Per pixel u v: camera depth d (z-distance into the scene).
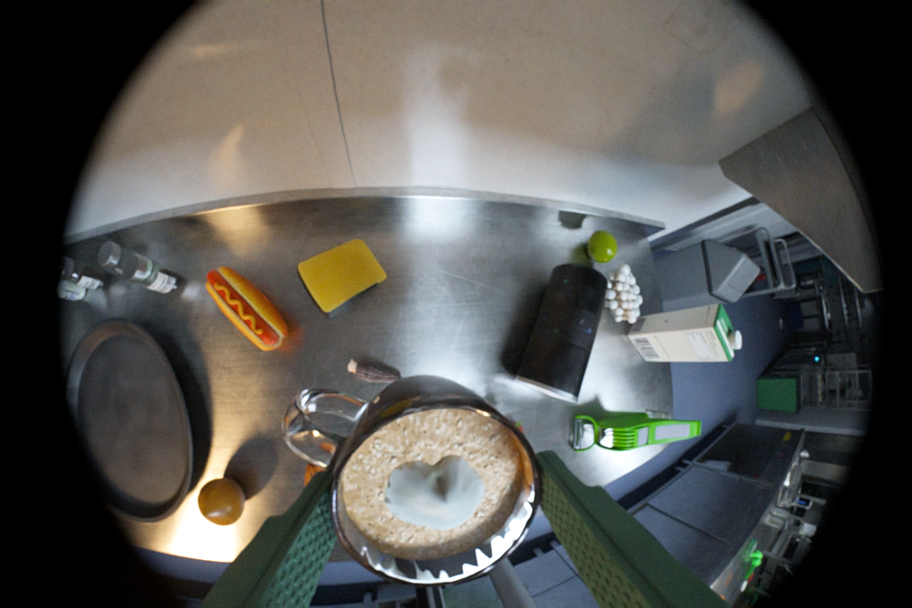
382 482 0.084
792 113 0.137
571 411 0.413
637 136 0.243
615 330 0.471
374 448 0.085
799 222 0.173
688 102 0.177
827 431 1.351
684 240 1.582
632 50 0.135
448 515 0.080
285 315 0.308
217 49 0.086
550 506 0.079
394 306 0.356
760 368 2.552
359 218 0.358
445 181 0.329
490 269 0.409
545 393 0.404
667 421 0.359
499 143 0.263
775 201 0.198
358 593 0.887
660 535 0.983
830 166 0.119
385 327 0.348
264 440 0.271
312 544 0.055
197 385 0.250
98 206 0.140
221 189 0.231
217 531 0.213
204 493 0.190
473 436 0.097
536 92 0.191
